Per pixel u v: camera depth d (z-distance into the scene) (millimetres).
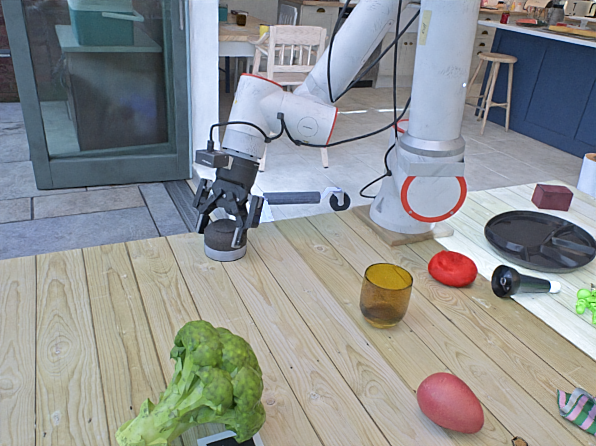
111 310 784
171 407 542
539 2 6662
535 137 4479
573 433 644
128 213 2656
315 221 1106
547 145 4374
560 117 4239
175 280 868
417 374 715
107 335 734
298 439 602
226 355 539
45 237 2378
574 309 889
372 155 3774
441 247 1049
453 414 602
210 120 3296
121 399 633
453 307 865
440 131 837
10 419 594
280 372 696
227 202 913
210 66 3131
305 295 860
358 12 903
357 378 698
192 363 551
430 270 928
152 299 817
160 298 821
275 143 3836
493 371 733
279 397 657
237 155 887
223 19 4154
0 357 679
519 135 4580
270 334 765
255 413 549
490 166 3772
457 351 765
